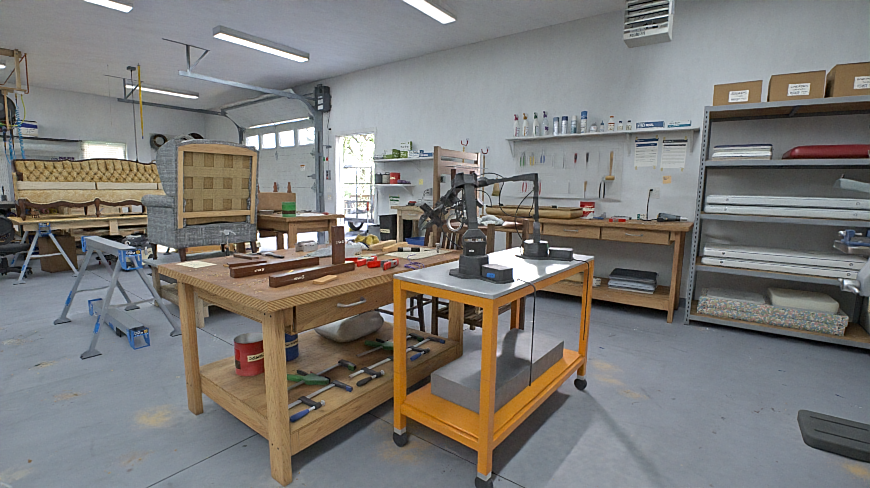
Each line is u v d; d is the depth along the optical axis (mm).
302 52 5389
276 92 6196
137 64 5917
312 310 1528
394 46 5193
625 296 3651
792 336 3131
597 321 3494
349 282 1598
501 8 4040
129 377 2321
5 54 5089
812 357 2717
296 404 1680
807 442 1741
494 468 1620
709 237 3739
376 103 6130
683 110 3760
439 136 5489
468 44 5076
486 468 1445
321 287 1510
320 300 1554
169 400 2084
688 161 3780
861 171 3055
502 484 1530
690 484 1521
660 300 3477
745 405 2098
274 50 5101
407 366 2085
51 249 5035
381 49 5311
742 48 3435
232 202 3607
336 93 6650
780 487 1491
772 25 3291
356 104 6392
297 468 1599
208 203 3441
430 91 5504
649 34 3183
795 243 3355
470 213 1688
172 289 3659
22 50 5179
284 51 5183
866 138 3016
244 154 3558
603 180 4189
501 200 5023
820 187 3219
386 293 1858
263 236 4719
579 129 4364
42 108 7212
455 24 4464
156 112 8757
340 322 2353
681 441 1795
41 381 2228
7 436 1715
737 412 2031
